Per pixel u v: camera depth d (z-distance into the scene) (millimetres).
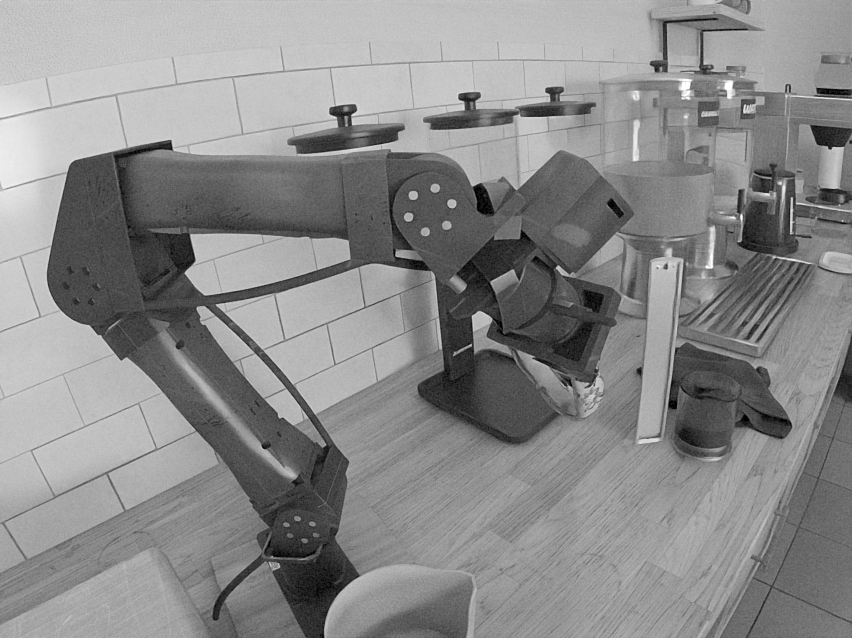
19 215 481
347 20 714
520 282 341
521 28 967
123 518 620
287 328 758
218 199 324
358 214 323
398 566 375
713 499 563
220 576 513
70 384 559
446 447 718
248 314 709
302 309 769
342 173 316
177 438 673
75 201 306
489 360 913
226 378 404
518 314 361
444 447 718
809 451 1530
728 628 1231
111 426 605
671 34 1415
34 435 537
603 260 1364
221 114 615
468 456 695
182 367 376
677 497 576
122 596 369
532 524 570
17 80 453
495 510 597
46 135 481
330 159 325
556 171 332
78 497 588
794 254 1298
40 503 553
